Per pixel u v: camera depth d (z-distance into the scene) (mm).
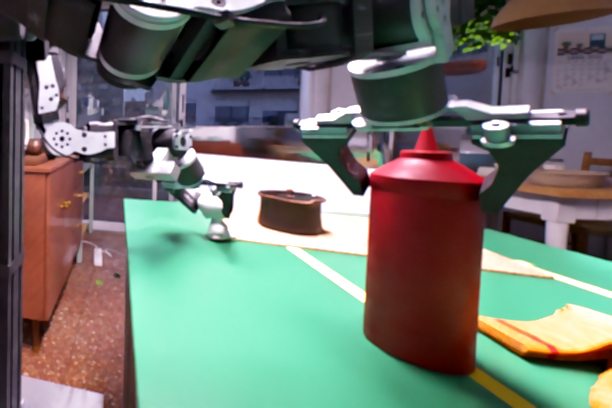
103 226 3117
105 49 265
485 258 585
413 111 279
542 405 273
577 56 2206
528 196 1516
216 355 328
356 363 320
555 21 1809
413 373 307
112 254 2537
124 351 1038
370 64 296
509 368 316
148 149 577
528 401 277
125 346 1036
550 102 2248
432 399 277
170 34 230
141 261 561
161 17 212
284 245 644
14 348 463
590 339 316
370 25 246
